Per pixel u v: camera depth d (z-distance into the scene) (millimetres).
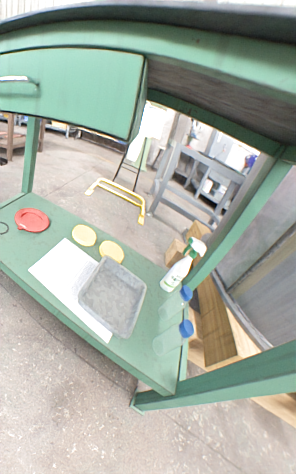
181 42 74
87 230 688
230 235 250
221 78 63
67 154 2346
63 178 1637
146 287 426
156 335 330
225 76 57
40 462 224
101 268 544
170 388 203
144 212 1232
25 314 622
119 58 137
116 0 83
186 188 1965
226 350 181
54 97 231
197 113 256
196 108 253
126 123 171
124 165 2293
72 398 369
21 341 539
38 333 561
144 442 195
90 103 196
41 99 249
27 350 512
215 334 249
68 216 793
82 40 157
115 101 169
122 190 1531
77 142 3157
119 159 2545
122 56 133
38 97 251
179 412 217
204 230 600
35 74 234
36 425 315
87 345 507
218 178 1226
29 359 487
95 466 187
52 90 228
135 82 138
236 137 182
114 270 527
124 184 1673
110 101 174
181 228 1062
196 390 141
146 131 1220
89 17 129
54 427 304
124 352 319
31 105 268
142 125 1239
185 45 73
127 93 153
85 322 404
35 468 212
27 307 646
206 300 368
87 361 461
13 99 289
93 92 185
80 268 555
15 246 636
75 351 496
